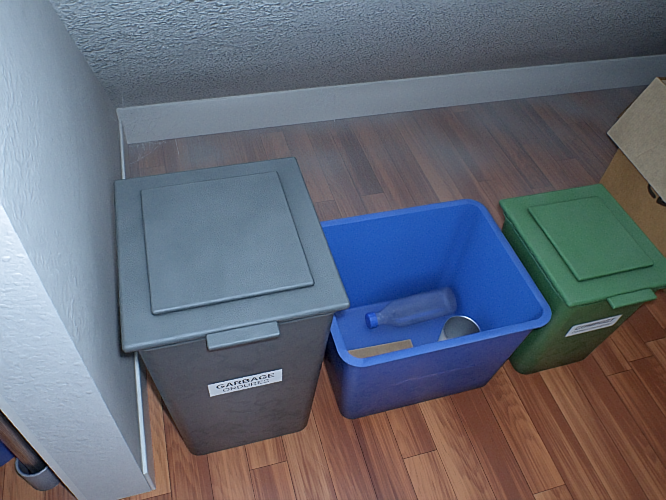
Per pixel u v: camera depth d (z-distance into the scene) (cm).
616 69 190.6
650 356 123.5
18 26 59.7
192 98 153.1
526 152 169.0
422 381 102.4
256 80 144.5
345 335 121.3
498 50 152.0
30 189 54.2
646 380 119.3
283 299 72.6
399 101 174.7
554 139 174.4
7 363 60.3
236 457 102.6
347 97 168.0
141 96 142.1
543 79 184.7
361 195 151.3
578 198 109.4
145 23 94.0
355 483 101.0
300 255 76.7
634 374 120.1
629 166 142.5
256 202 82.8
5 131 49.2
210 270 73.9
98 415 73.6
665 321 130.2
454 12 113.7
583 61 184.8
